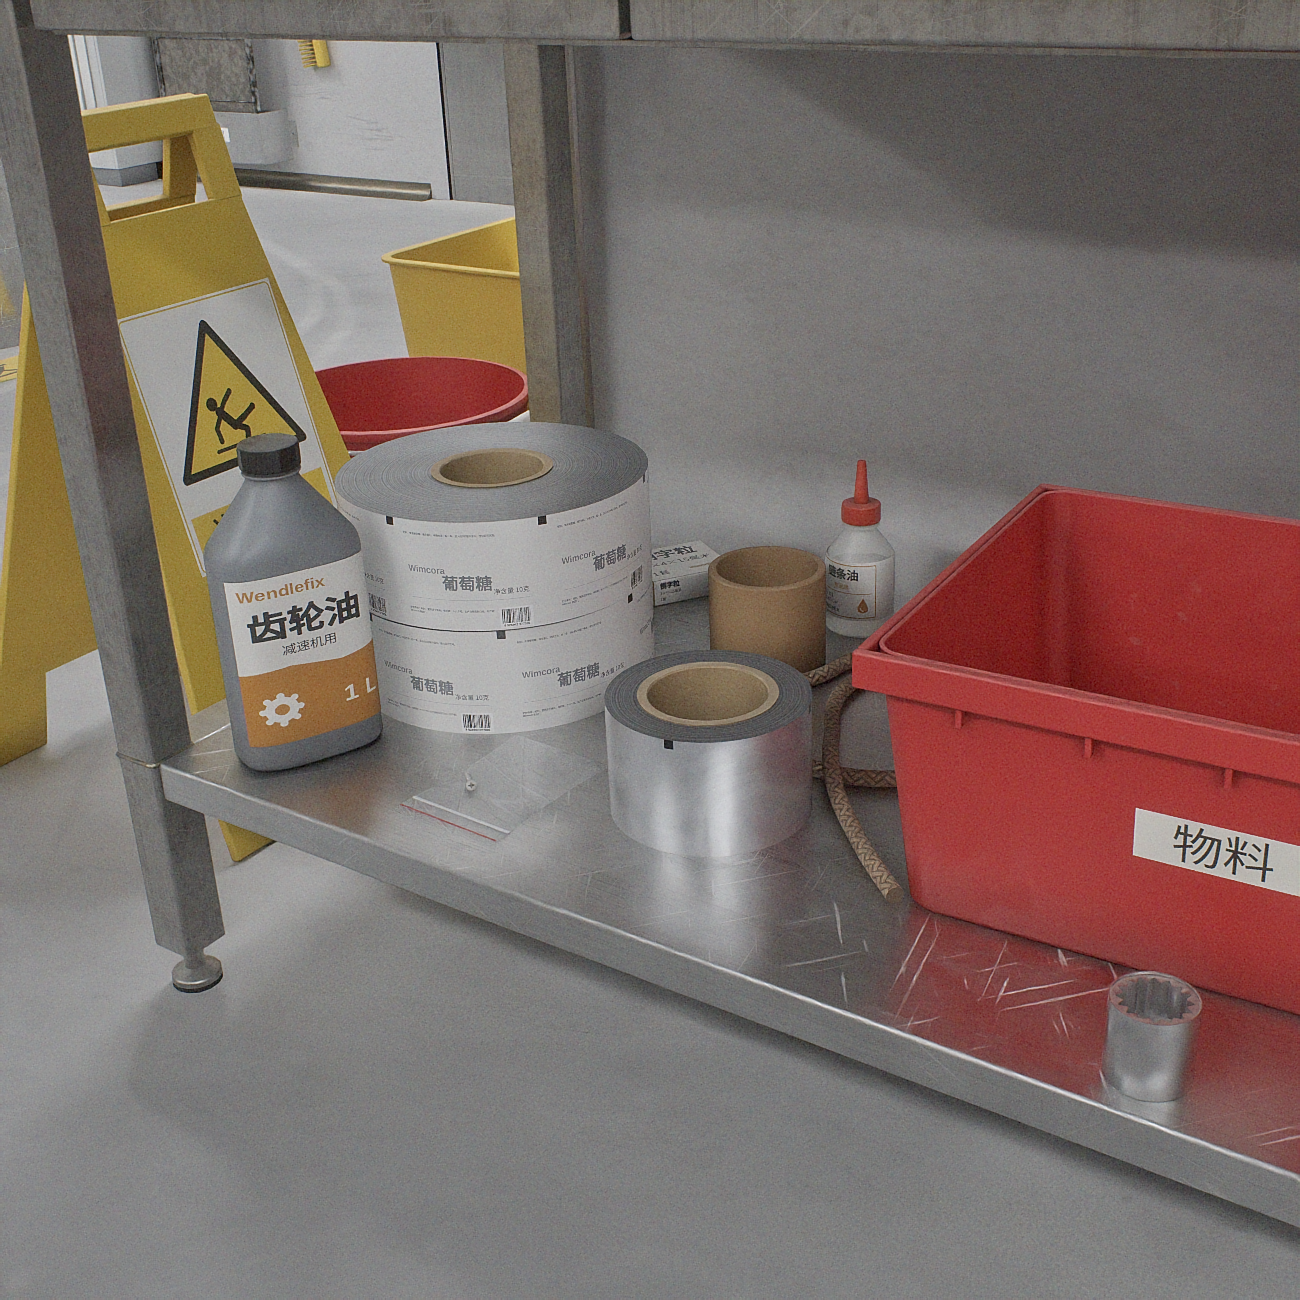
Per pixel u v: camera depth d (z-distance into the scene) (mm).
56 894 1398
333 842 1093
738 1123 1108
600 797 1107
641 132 1407
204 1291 995
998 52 669
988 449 1332
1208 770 826
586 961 1280
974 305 1294
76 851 1460
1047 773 877
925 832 939
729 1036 1191
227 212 1442
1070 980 906
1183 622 1094
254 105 4482
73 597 1585
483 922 1334
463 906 1040
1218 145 1148
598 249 1477
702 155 1382
